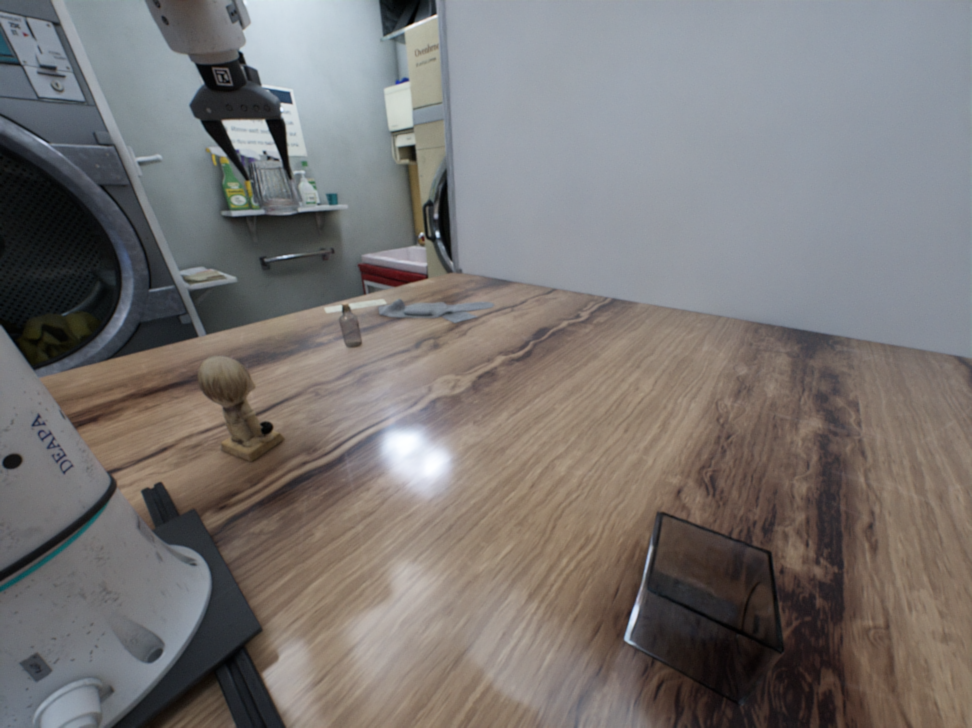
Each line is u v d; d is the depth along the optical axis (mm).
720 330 862
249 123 1754
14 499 183
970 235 648
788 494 410
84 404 626
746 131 786
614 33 872
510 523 384
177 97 1544
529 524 382
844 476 432
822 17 663
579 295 1162
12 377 187
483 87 1140
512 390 633
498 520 388
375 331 913
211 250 1790
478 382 662
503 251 1331
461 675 265
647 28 828
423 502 412
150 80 1471
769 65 728
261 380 690
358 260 2415
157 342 1421
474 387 646
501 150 1182
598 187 1029
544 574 333
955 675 258
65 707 201
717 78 784
